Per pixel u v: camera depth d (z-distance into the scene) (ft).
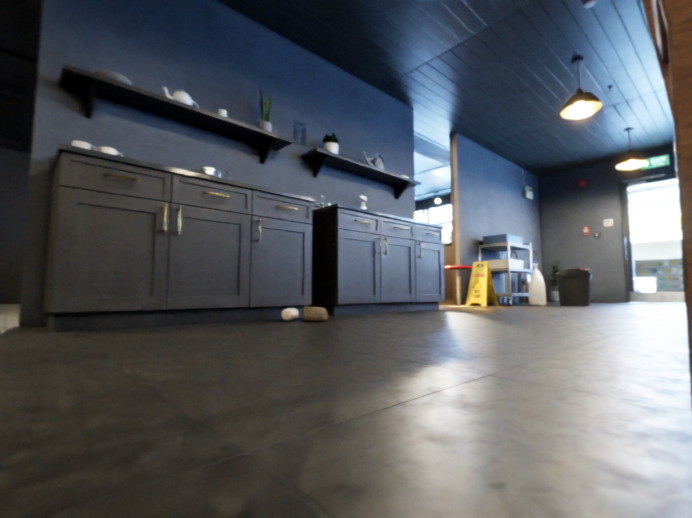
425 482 1.193
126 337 5.013
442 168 22.414
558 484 1.180
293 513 1.026
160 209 6.646
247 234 7.782
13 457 1.375
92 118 7.463
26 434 1.597
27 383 2.490
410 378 2.627
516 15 9.987
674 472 1.258
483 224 18.475
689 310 1.076
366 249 10.243
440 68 12.354
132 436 1.574
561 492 1.133
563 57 11.779
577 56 11.736
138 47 8.133
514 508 1.049
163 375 2.726
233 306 7.470
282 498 1.101
